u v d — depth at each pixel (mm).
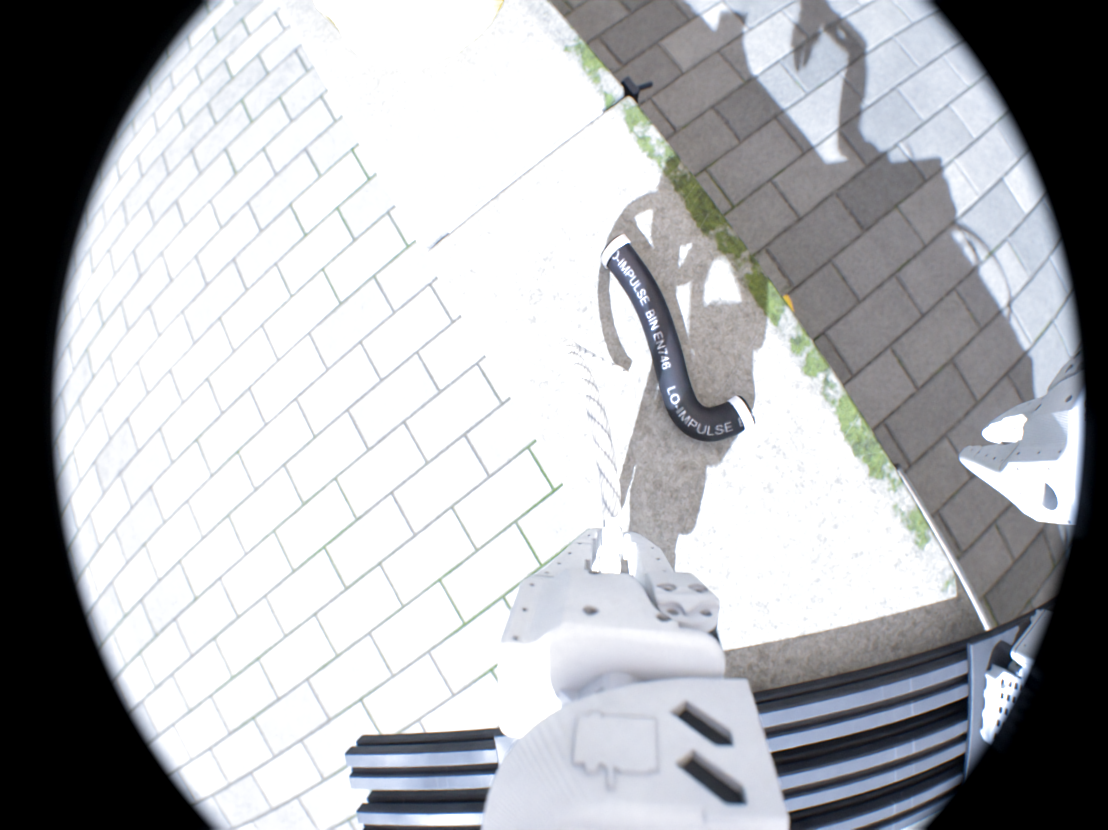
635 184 380
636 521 356
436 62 413
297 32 441
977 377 836
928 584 326
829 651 331
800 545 341
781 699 320
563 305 378
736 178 928
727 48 954
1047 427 153
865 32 922
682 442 357
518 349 379
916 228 876
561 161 389
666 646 119
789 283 900
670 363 340
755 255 912
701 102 950
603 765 92
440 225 398
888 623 327
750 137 933
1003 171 858
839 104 915
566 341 272
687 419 336
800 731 301
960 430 833
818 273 891
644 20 983
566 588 139
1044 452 150
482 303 386
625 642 120
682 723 102
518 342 379
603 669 123
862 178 897
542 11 406
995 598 794
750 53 947
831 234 895
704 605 133
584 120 394
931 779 291
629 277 349
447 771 330
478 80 406
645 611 128
